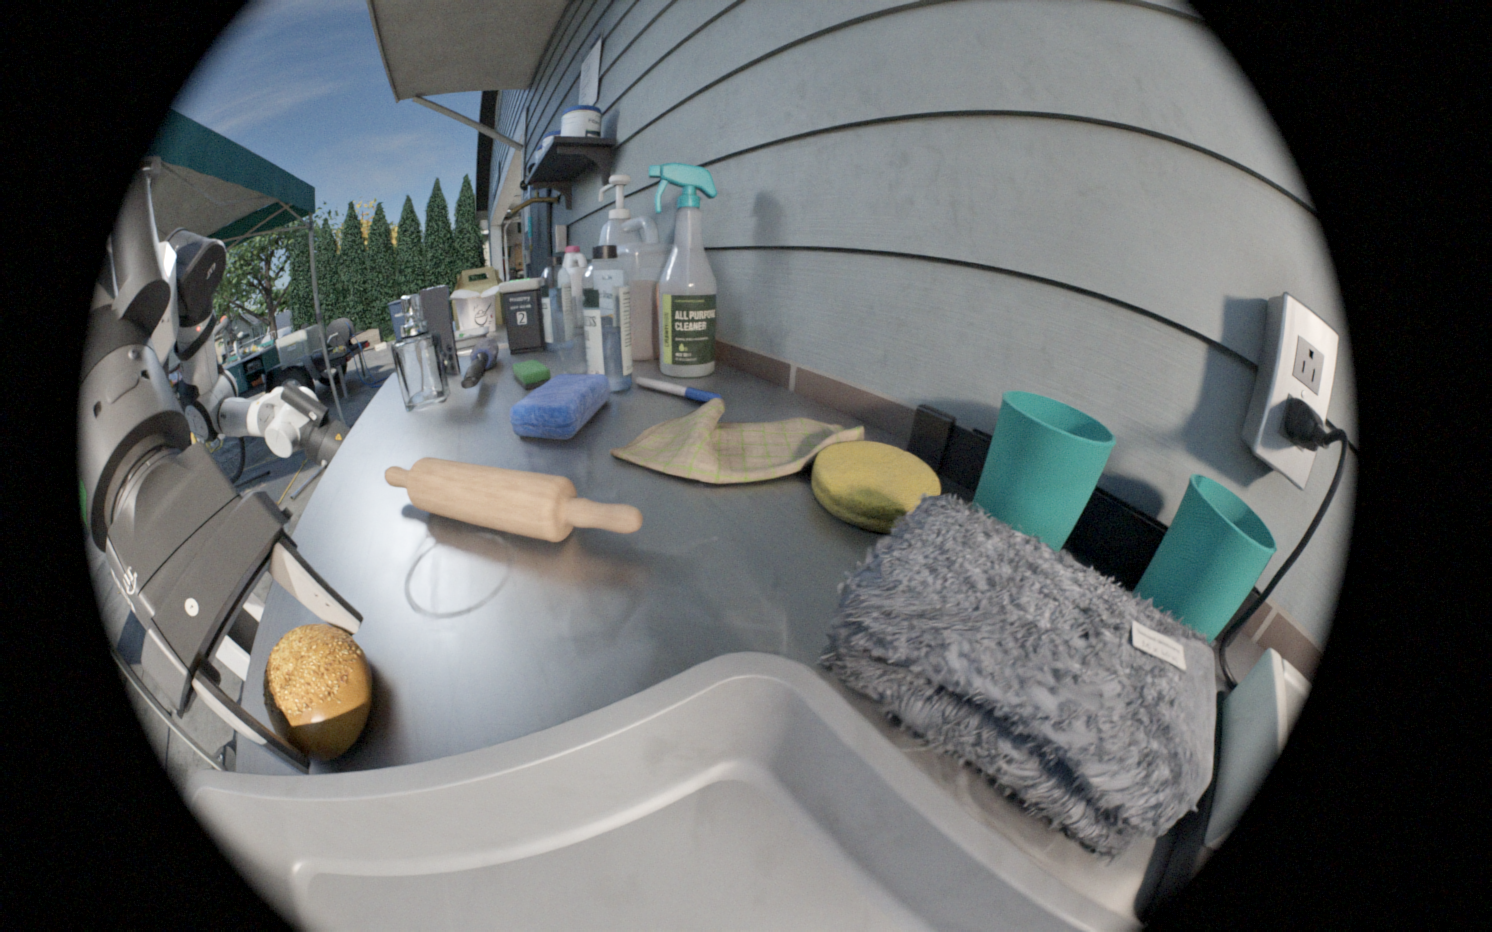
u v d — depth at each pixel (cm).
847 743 7.5
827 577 20.7
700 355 53.5
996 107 18.7
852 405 43.4
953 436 29.4
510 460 31.8
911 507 23.1
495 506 20.8
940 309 31.7
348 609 11.8
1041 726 6.8
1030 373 25.6
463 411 42.5
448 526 22.8
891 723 12.4
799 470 31.7
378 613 15.0
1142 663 6.4
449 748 9.9
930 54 20.7
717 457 32.4
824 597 19.4
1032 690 7.7
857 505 24.1
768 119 40.2
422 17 59.6
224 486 6.6
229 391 29.3
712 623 17.9
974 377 30.3
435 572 18.8
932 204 28.4
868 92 28.0
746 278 54.2
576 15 86.0
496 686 13.2
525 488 21.0
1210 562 7.3
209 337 20.9
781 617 18.2
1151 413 16.5
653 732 8.5
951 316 31.0
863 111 29.5
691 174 44.4
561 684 14.0
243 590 7.0
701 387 51.0
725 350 61.9
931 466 31.5
